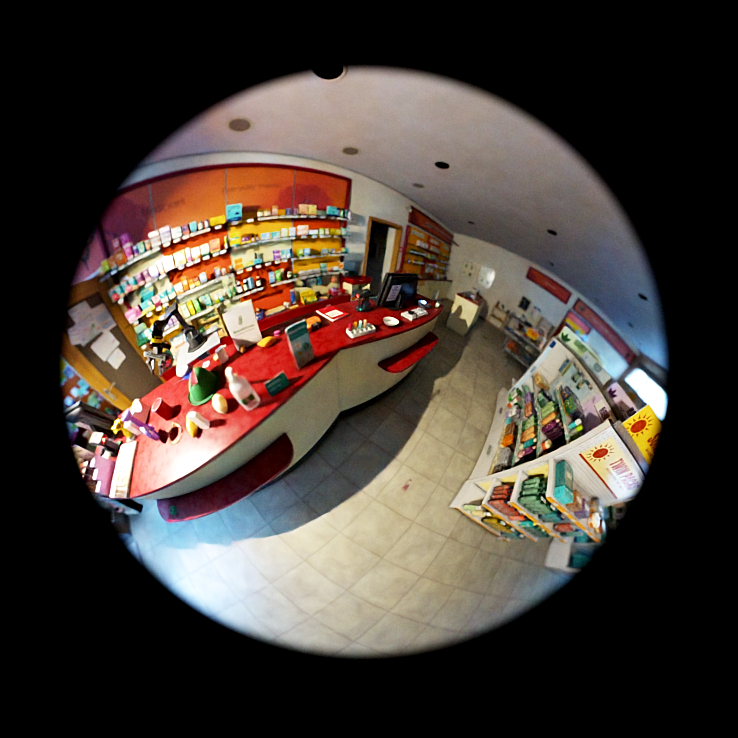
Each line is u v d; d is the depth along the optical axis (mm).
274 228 1168
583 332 1350
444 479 1050
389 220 2086
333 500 894
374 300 1315
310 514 757
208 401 439
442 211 2069
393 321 1056
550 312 2253
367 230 2021
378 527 723
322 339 839
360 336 892
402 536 645
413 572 343
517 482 421
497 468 741
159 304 520
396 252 2823
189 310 883
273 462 542
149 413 239
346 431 1426
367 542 607
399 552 521
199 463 245
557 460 261
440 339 2895
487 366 2436
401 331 996
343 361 945
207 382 448
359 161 754
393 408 1675
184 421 325
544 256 1280
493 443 1084
